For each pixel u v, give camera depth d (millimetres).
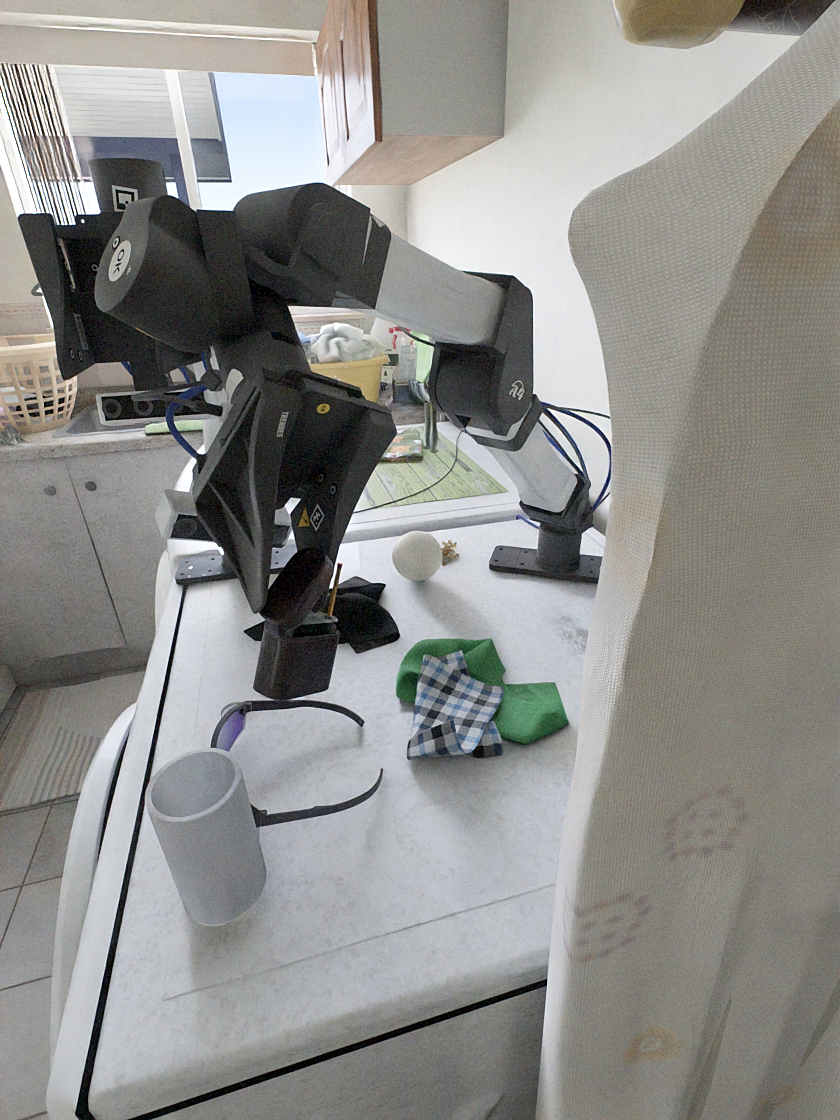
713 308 153
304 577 322
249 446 298
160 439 1778
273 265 344
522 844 450
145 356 444
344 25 1434
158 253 294
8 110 1828
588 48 994
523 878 425
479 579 827
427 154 1532
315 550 332
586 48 1000
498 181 1411
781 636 206
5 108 1785
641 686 197
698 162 159
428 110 1283
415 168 1752
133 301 298
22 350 1667
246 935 394
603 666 207
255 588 313
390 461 1302
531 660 656
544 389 1336
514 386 543
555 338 1251
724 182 152
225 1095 348
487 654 642
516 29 1221
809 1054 401
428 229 1999
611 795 217
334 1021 350
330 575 329
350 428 331
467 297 485
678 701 206
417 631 714
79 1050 338
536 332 1333
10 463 1725
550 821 468
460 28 1231
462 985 367
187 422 1803
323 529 343
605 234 175
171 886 428
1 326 2047
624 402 186
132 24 1709
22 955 1284
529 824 466
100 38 1743
